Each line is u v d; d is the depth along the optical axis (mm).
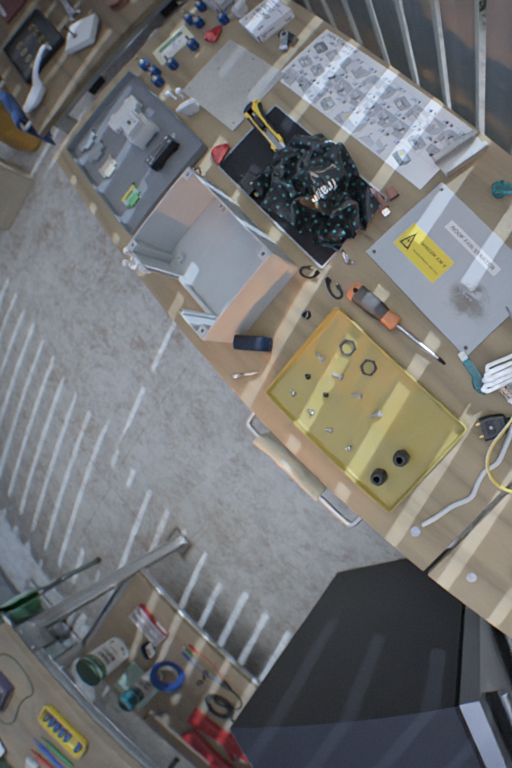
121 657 1108
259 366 706
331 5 946
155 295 709
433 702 680
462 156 700
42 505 1468
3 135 1348
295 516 1484
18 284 1505
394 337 710
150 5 735
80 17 733
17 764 636
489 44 694
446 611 1027
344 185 699
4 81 726
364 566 1480
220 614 1464
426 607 1071
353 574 1408
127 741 704
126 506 1476
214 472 1487
